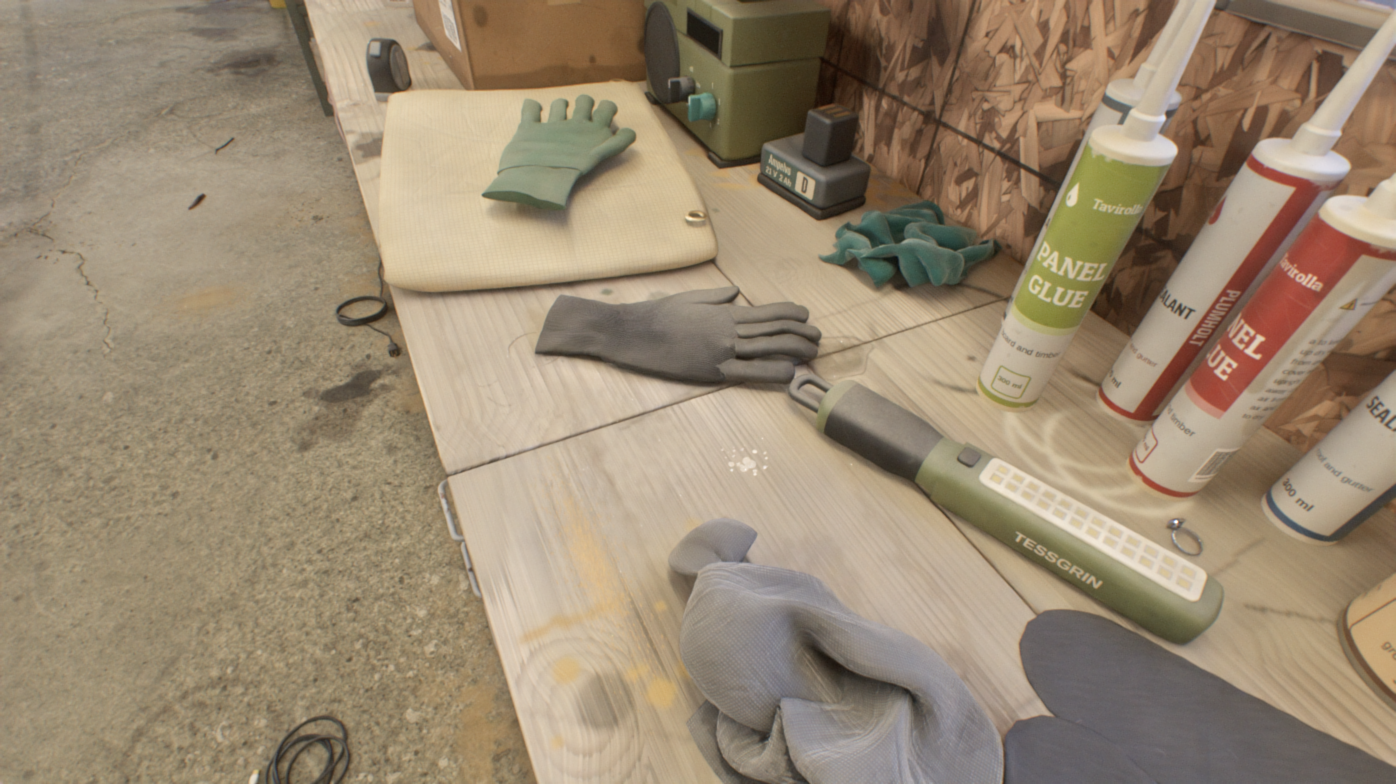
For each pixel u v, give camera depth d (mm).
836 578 418
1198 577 383
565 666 371
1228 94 495
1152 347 488
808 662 338
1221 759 347
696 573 378
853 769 270
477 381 535
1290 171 386
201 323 2067
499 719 1259
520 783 1183
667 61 885
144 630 1355
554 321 571
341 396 1862
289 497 1607
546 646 379
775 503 459
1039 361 495
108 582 1428
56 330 2014
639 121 789
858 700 333
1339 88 369
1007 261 701
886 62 792
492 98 796
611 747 341
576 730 347
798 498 463
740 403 529
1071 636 394
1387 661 370
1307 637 402
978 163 716
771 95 789
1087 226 421
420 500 1617
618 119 790
